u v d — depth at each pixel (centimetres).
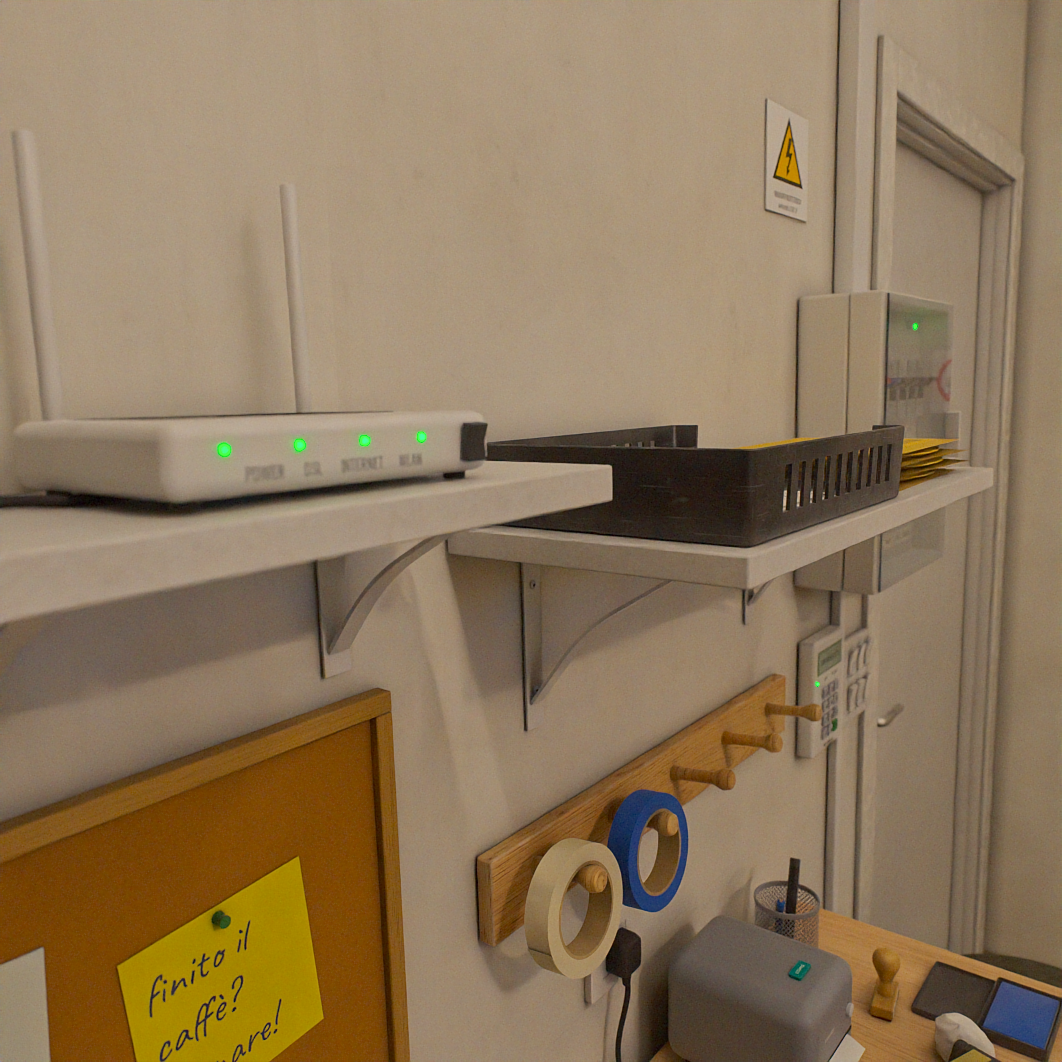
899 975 115.9
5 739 48.2
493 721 79.8
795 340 124.5
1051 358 223.9
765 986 94.6
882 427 83.5
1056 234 219.8
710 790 114.2
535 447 68.7
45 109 47.5
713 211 103.9
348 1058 67.8
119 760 53.2
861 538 72.9
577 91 82.6
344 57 62.1
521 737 83.1
